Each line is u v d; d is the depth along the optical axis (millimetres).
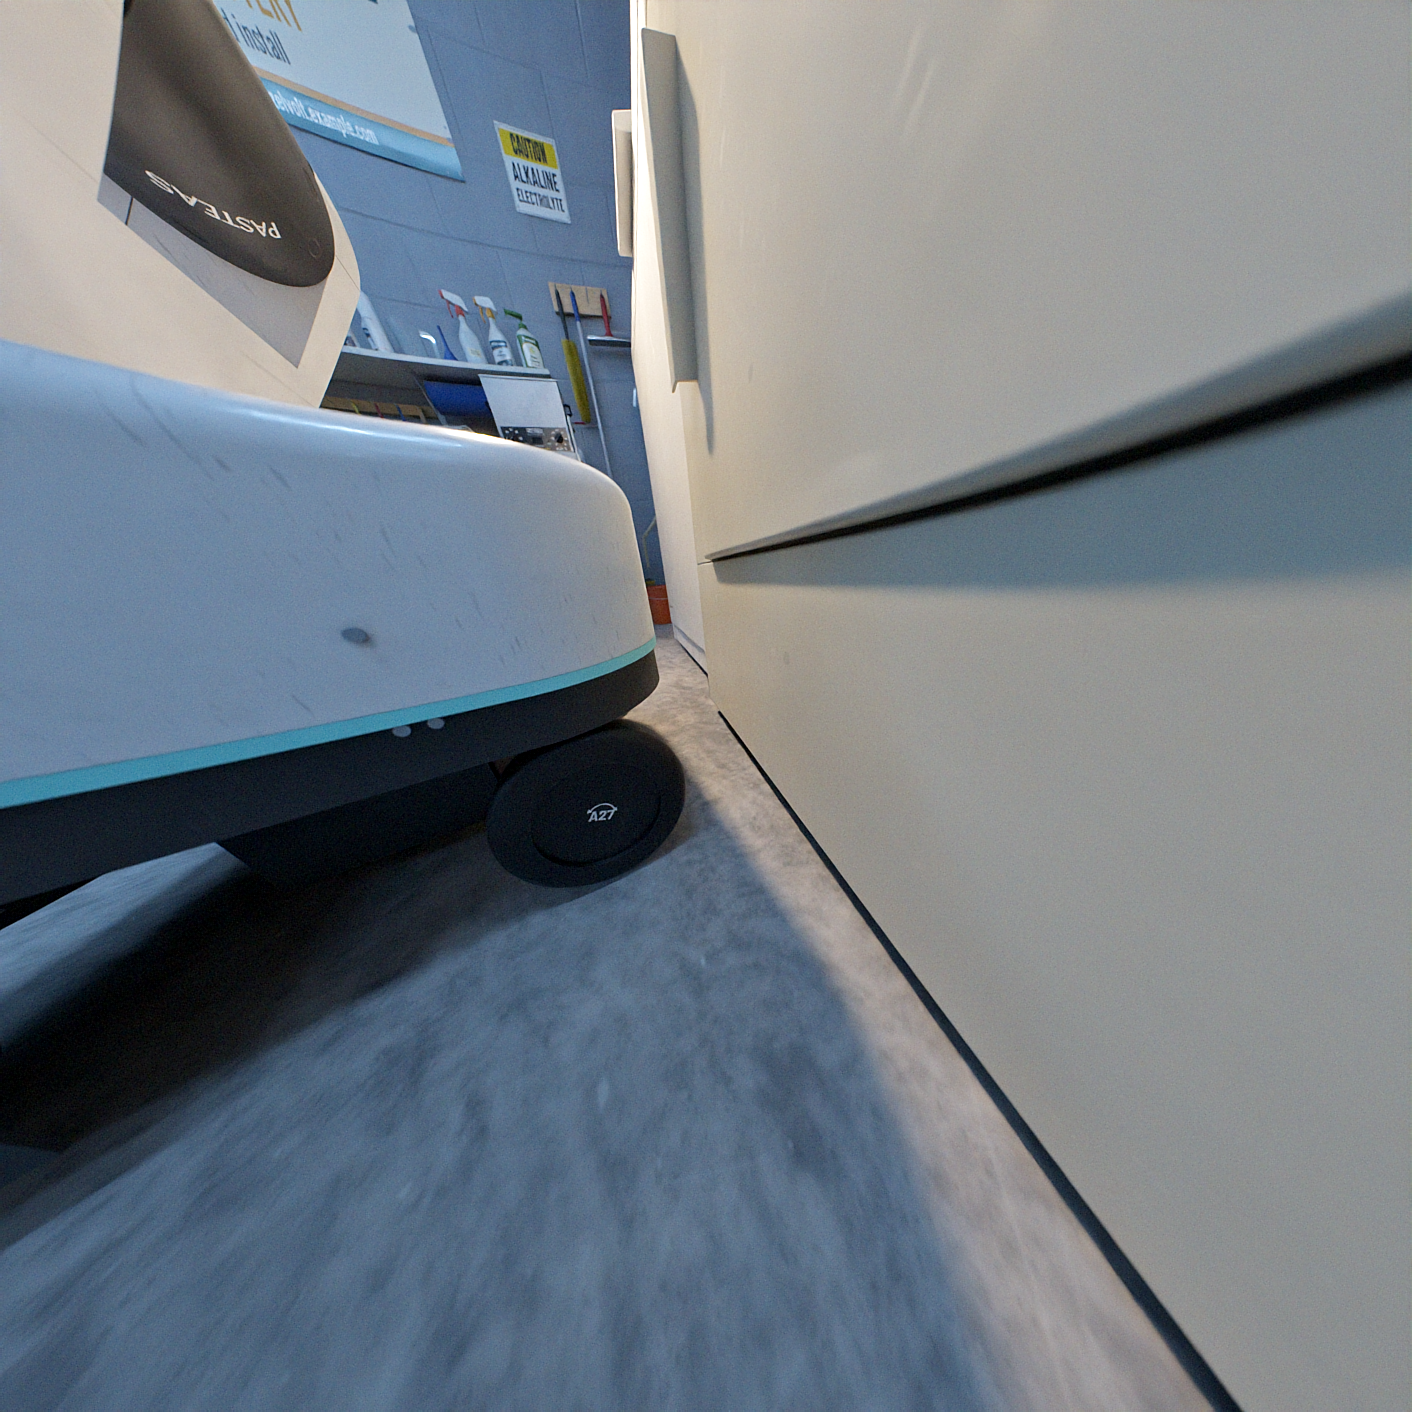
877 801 197
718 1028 212
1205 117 71
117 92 222
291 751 167
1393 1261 90
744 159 199
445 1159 188
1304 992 84
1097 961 113
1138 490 85
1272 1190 100
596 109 1609
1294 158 65
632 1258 158
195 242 287
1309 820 77
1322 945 80
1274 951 85
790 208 167
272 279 298
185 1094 238
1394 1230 88
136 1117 235
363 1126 205
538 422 1464
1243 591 76
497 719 201
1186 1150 111
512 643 187
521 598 182
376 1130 202
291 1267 177
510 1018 232
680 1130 181
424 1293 163
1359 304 61
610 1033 217
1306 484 71
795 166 161
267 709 156
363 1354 158
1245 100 68
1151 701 88
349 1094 217
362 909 330
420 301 1661
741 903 283
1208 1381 144
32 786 143
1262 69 68
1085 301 81
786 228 171
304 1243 181
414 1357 155
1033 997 136
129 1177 215
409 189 1566
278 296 303
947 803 149
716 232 241
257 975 293
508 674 191
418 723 184
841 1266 153
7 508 123
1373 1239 91
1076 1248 157
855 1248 155
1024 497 103
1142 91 77
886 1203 162
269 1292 174
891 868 198
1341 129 63
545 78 1561
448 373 1637
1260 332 66
